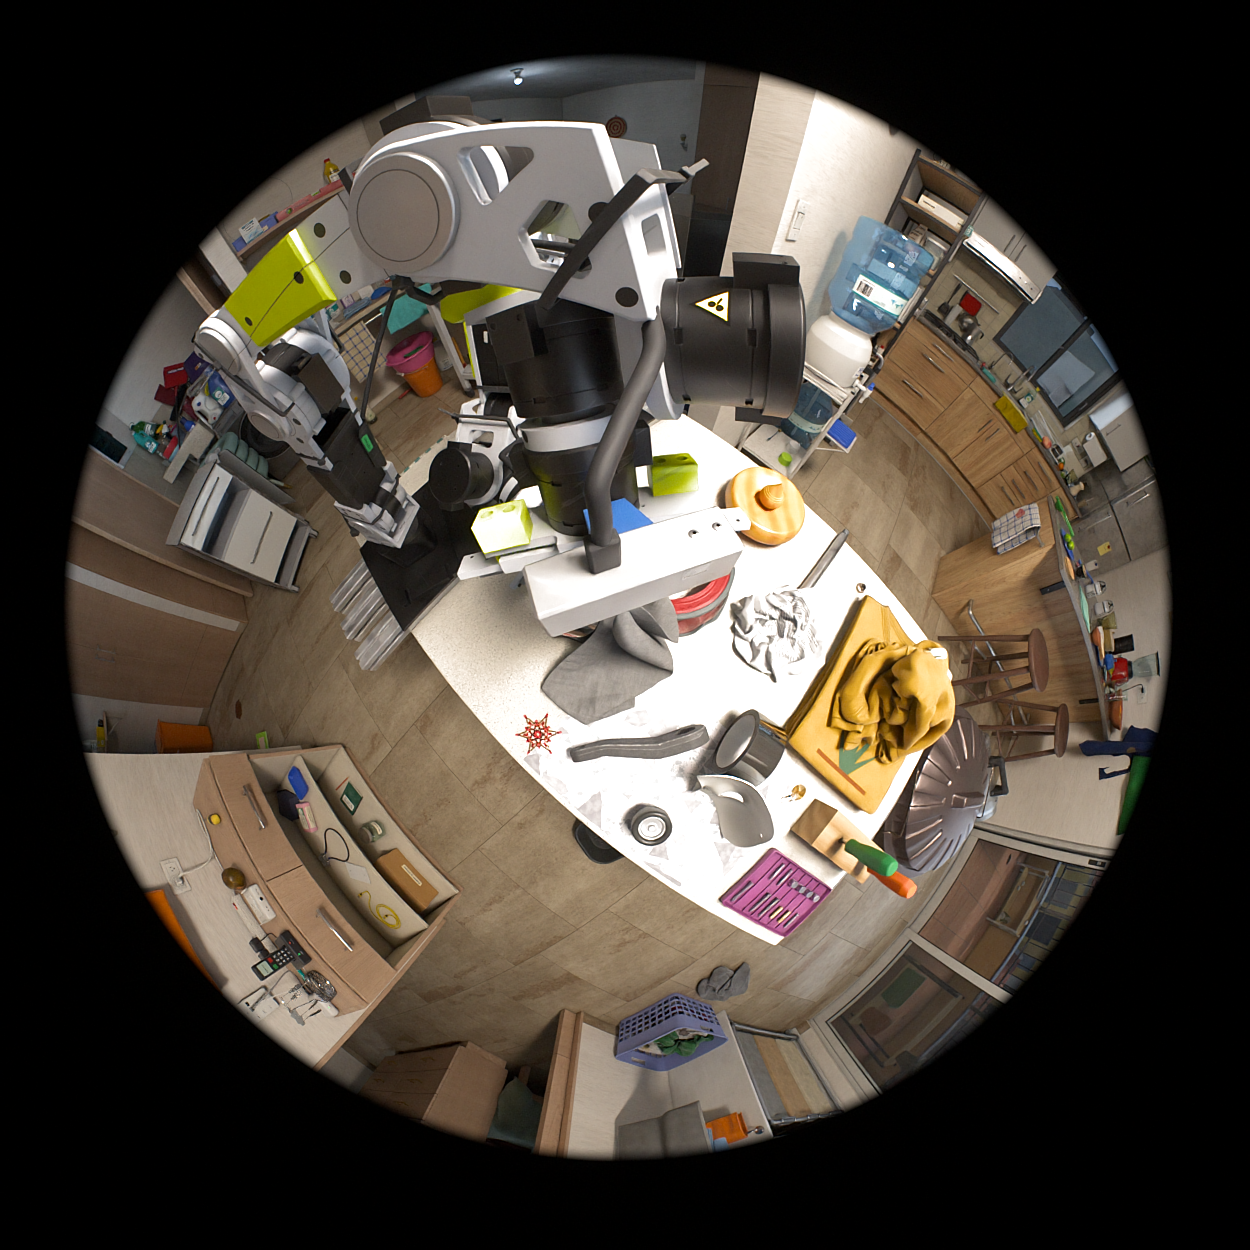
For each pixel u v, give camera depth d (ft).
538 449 0.435
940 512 4.837
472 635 1.596
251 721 3.525
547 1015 2.330
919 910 2.545
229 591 3.780
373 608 1.509
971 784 1.288
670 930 2.987
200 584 2.873
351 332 2.749
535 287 0.191
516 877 3.223
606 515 0.278
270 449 4.159
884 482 4.933
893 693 1.157
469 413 1.002
